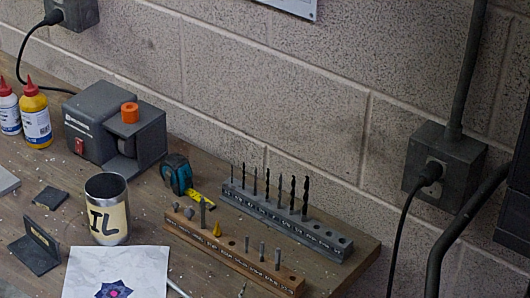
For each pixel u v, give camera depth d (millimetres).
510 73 1071
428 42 1144
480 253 1274
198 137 1655
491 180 755
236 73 1476
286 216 1431
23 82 1830
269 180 1436
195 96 1595
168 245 1450
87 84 1844
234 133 1568
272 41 1369
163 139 1601
